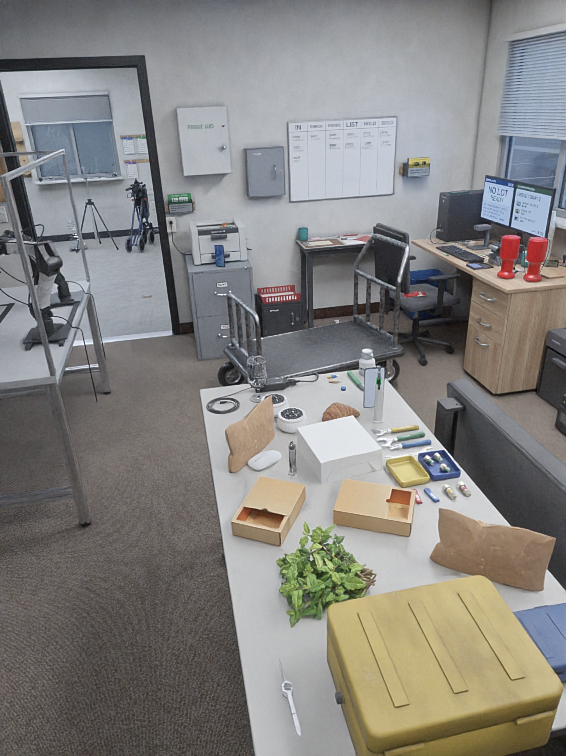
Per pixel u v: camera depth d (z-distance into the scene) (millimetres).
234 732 1742
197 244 4077
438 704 878
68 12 3698
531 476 1564
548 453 1550
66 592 2279
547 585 1267
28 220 4201
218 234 4080
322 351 3656
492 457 1789
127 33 3813
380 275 4076
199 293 4076
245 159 4284
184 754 1689
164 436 3334
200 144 4072
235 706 1818
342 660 960
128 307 5546
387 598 1068
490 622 1010
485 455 1840
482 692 893
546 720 914
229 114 4159
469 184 4769
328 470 1624
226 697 1847
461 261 3843
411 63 4258
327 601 1207
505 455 1690
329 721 1009
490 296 3470
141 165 8311
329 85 4210
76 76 7661
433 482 1622
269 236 4619
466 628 1001
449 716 861
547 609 1139
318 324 4908
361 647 975
